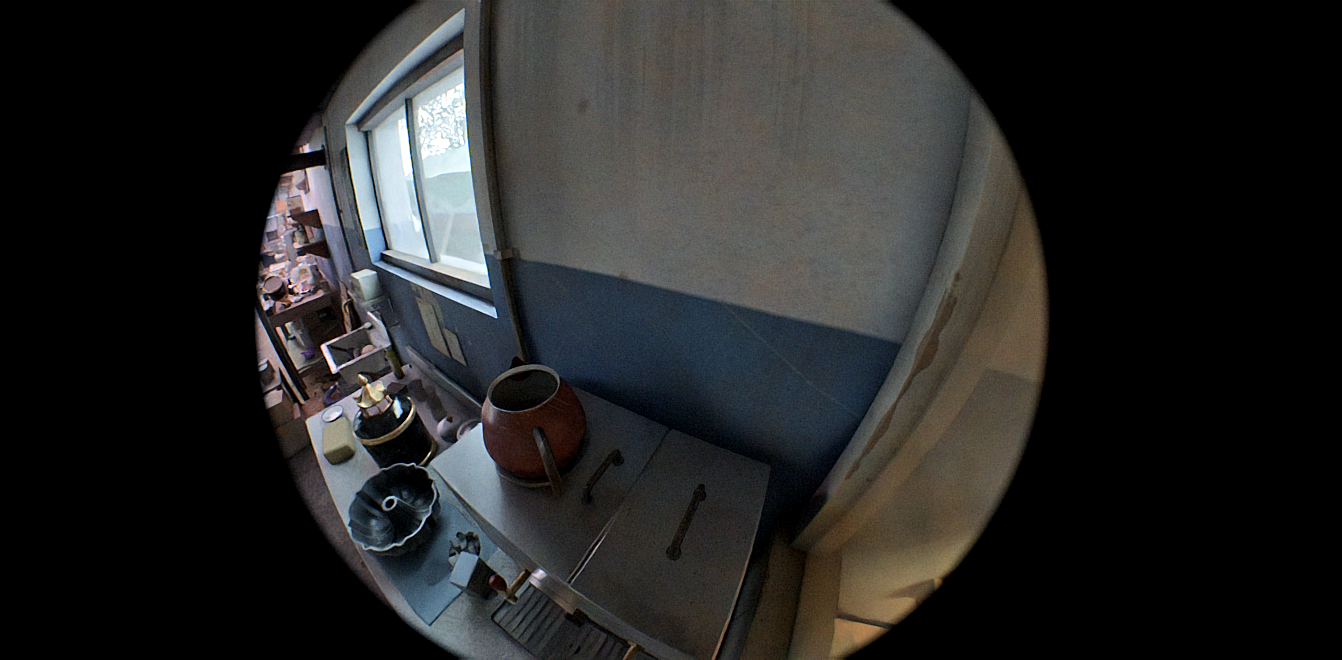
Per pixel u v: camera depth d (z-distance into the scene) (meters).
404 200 1.122
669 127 0.289
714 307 0.353
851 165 0.224
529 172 0.406
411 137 0.695
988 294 0.166
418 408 0.935
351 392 1.723
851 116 0.206
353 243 1.181
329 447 0.633
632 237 0.368
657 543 0.273
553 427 0.319
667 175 0.313
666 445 0.398
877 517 0.351
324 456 0.609
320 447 0.677
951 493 0.277
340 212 1.126
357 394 0.944
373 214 1.010
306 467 1.238
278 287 1.562
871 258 0.247
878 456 0.268
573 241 0.419
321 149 1.096
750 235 0.297
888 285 0.248
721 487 0.337
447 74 0.541
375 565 0.433
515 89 0.356
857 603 0.458
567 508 0.305
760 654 0.254
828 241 0.262
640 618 0.203
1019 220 0.134
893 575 0.377
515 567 0.522
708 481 0.346
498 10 0.308
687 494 0.329
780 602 0.318
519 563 0.402
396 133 0.981
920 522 0.315
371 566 0.427
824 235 0.261
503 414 0.304
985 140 0.134
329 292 1.979
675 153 0.298
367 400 0.600
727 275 0.328
